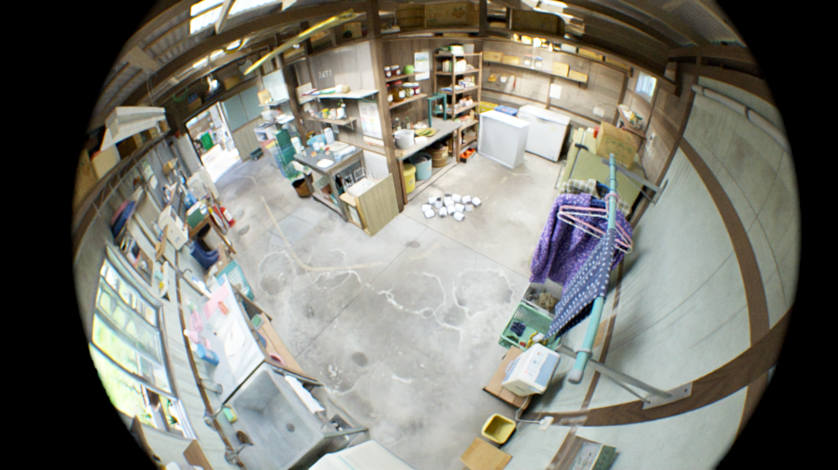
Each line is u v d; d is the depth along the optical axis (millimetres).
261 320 1695
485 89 4202
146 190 944
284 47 1524
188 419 307
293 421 924
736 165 208
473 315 1980
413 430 1300
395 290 2178
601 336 960
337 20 1062
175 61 447
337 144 2646
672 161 749
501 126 3315
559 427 722
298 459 579
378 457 905
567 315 660
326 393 1414
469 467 967
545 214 2855
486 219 2811
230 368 851
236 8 539
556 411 880
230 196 3588
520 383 1022
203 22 398
